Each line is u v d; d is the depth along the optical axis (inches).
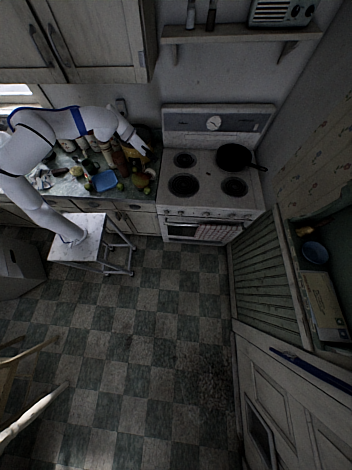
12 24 21.57
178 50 30.35
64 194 41.65
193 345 55.36
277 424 32.71
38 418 49.14
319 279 22.26
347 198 19.39
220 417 47.49
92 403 50.07
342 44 23.56
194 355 54.14
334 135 23.83
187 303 61.12
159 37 29.00
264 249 40.10
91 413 49.10
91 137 43.01
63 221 29.29
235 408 48.08
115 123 22.67
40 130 16.51
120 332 57.99
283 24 23.78
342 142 22.56
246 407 43.98
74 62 24.73
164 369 52.89
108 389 51.34
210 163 44.38
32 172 45.67
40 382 52.86
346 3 23.36
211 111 37.27
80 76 26.12
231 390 49.95
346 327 19.74
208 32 25.14
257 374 40.50
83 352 55.88
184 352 54.62
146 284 64.80
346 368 20.17
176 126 41.33
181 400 49.47
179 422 47.42
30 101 44.30
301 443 26.07
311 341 25.11
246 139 43.06
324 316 20.34
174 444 45.56
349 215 20.64
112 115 22.19
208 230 45.96
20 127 15.60
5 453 46.26
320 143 26.16
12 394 51.86
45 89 38.66
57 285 66.19
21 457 45.79
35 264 65.65
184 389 50.54
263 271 39.96
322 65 26.83
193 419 47.56
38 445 46.66
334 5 24.30
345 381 19.60
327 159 24.71
